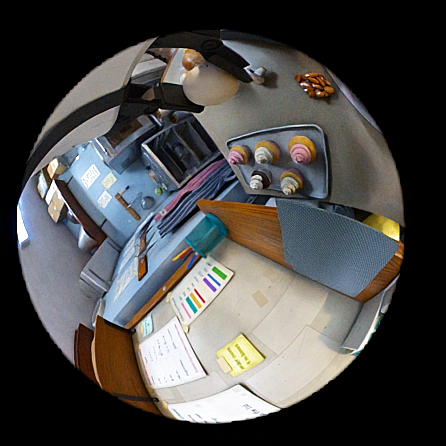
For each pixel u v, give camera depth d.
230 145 0.349
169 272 0.449
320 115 0.092
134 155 1.016
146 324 0.314
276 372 0.072
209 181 0.643
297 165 0.235
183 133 1.085
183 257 0.342
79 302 0.474
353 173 0.111
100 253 0.888
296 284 0.184
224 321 0.216
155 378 0.118
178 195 0.814
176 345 0.210
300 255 0.141
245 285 0.256
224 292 0.275
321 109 0.078
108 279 0.746
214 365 0.137
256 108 0.185
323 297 0.127
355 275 0.059
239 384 0.079
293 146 0.166
